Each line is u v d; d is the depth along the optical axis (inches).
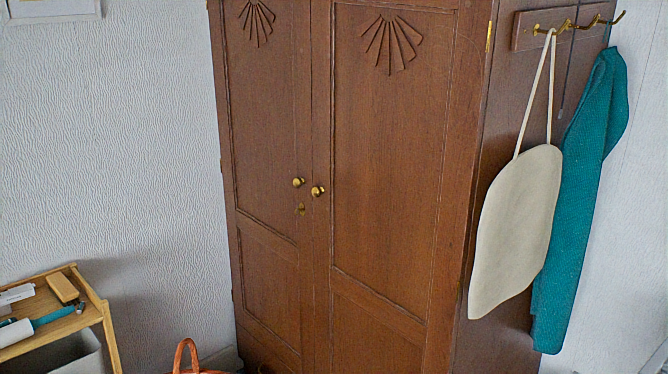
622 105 51.82
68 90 62.48
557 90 50.83
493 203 44.07
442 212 48.77
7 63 57.49
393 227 54.85
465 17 41.49
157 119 71.09
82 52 62.23
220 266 86.25
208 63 73.59
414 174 50.60
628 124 56.74
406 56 47.44
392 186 53.32
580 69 52.81
